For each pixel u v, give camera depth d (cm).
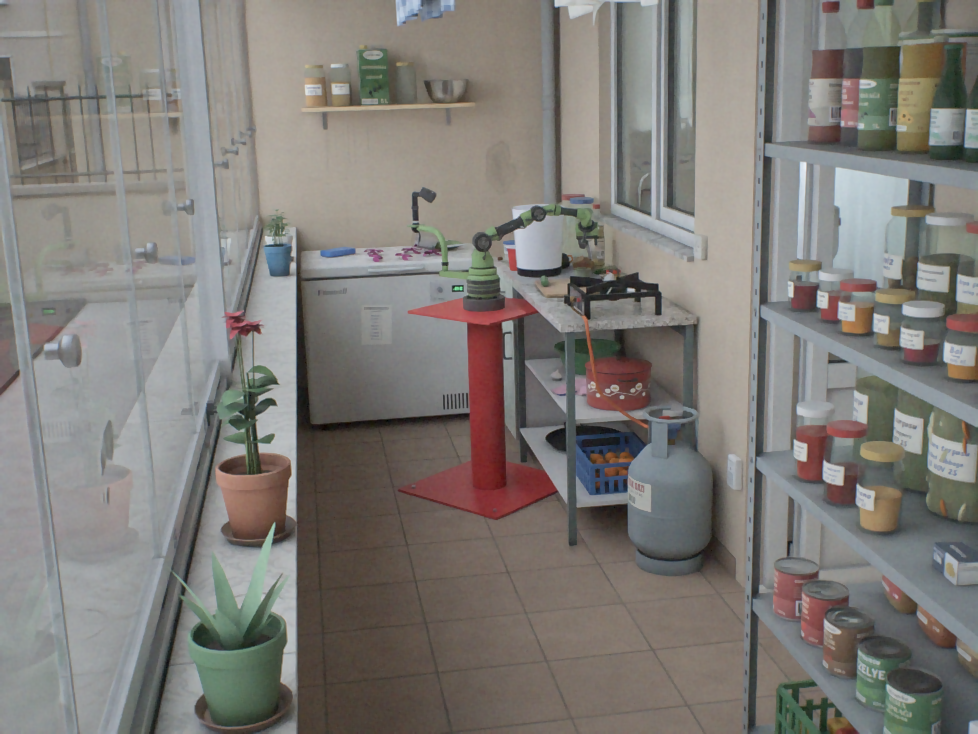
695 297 432.8
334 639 373.8
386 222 639.4
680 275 448.5
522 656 359.5
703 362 428.6
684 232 458.0
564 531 456.4
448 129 633.3
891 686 217.9
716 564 422.2
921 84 209.3
